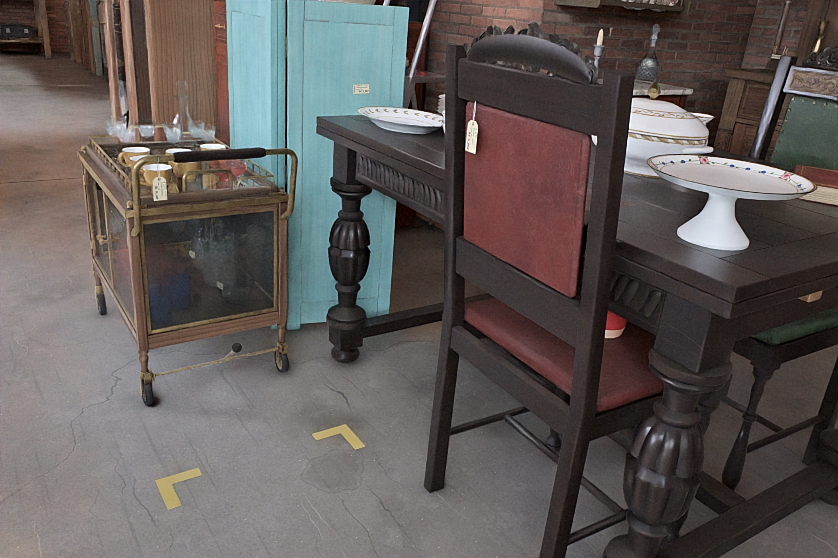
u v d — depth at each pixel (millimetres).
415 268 2935
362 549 1440
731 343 1065
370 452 1744
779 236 1166
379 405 1945
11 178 3723
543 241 1135
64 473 1588
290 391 1978
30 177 3766
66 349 2103
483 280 1320
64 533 1420
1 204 3313
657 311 1113
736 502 1493
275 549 1422
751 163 1169
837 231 1221
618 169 974
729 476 1606
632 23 2945
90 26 7448
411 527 1509
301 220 2192
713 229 1085
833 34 3060
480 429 1872
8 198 3404
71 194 3539
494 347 2084
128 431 1751
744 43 3416
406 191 1687
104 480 1577
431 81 2727
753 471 1787
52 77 7182
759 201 1383
